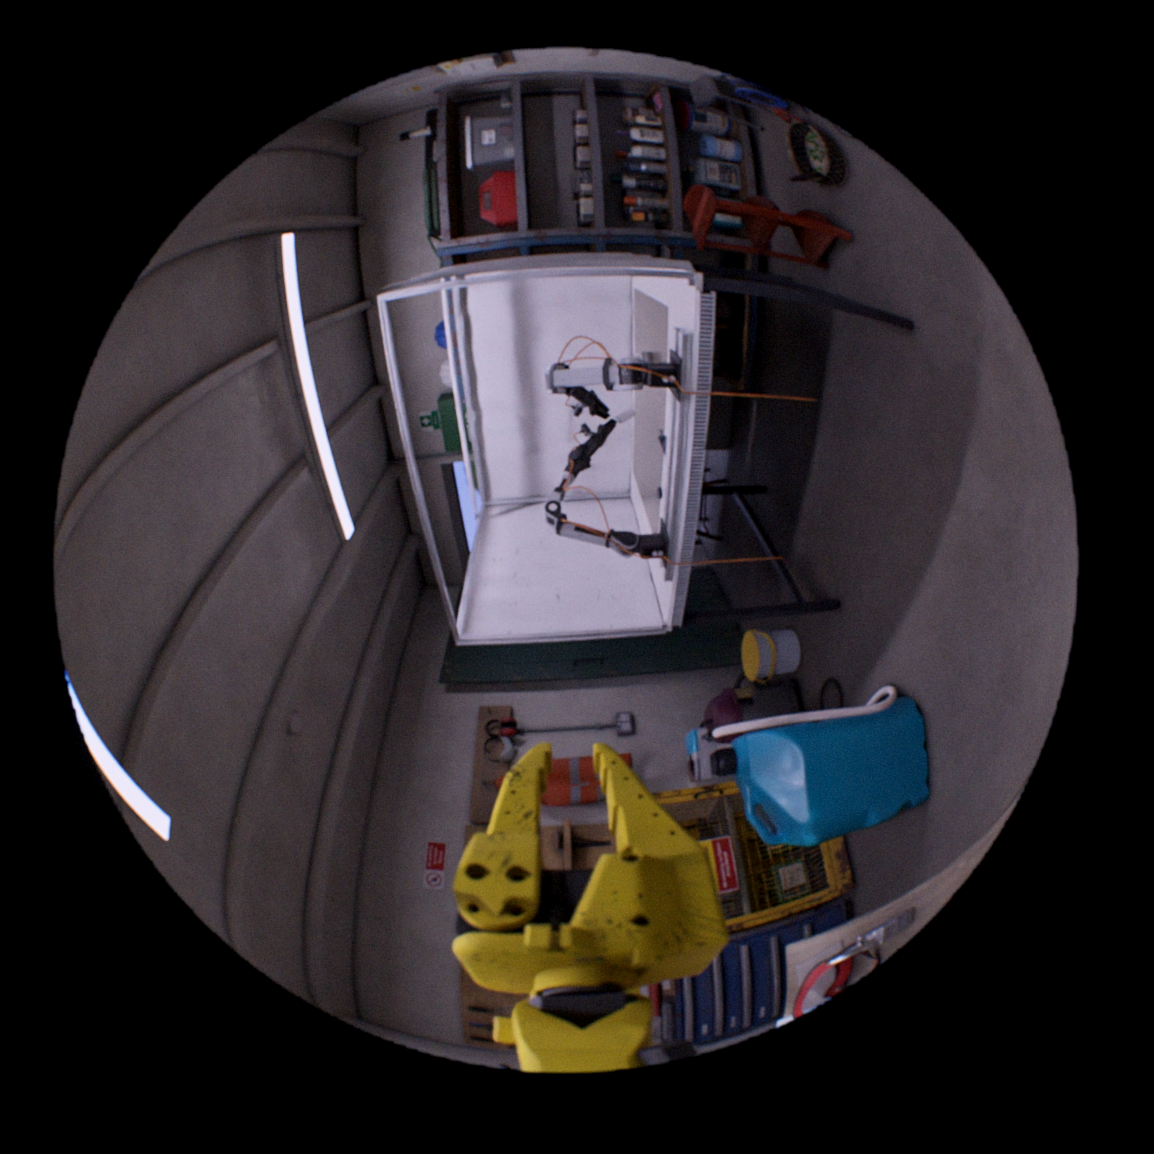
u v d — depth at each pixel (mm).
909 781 1050
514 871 96
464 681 2871
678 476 1415
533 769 151
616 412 2342
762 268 2068
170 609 1018
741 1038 629
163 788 769
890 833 1182
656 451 1787
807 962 323
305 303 1775
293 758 1627
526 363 2153
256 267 1273
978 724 841
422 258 2282
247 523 1468
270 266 1257
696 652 2977
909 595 1300
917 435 1172
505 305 1960
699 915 84
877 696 1442
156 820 551
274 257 1236
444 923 1724
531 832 121
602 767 155
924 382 1067
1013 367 572
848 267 1293
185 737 976
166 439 978
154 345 794
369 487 2784
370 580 2753
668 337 1394
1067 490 405
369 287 2356
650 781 2396
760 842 1864
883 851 1186
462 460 3153
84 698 475
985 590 885
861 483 1580
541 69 1110
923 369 1053
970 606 959
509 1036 52
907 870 964
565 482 1718
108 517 714
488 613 1969
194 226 673
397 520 3303
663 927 78
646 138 1585
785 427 2221
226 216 874
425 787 2397
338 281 2085
